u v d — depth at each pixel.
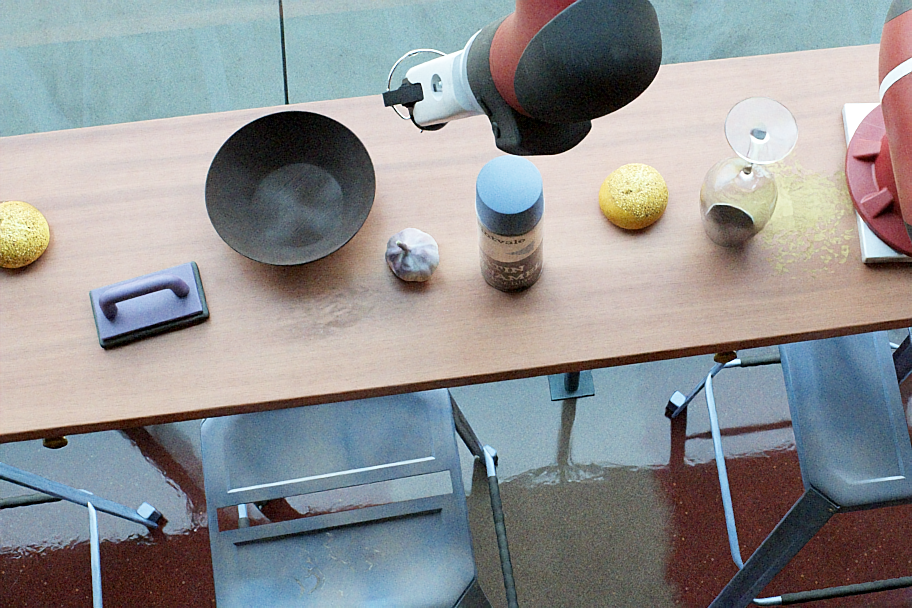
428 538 1.673
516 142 1.005
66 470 2.408
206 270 1.450
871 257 1.500
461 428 2.131
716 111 1.570
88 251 1.447
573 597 2.401
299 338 1.431
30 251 1.418
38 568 2.341
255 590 1.632
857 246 1.521
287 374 1.415
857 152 1.531
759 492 2.497
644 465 2.499
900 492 1.739
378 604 1.636
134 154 1.493
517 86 0.947
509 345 1.447
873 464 1.753
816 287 1.499
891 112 1.193
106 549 2.363
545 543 2.432
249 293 1.445
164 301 1.415
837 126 1.575
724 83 1.584
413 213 1.493
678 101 1.571
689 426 2.533
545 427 2.511
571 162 1.531
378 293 1.456
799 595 2.188
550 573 2.413
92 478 2.407
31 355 1.400
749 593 2.161
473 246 1.485
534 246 1.379
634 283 1.484
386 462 1.704
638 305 1.475
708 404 2.194
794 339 1.493
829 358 1.802
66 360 1.401
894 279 1.510
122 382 1.397
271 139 1.485
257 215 1.476
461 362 1.435
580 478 2.481
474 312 1.457
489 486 2.217
